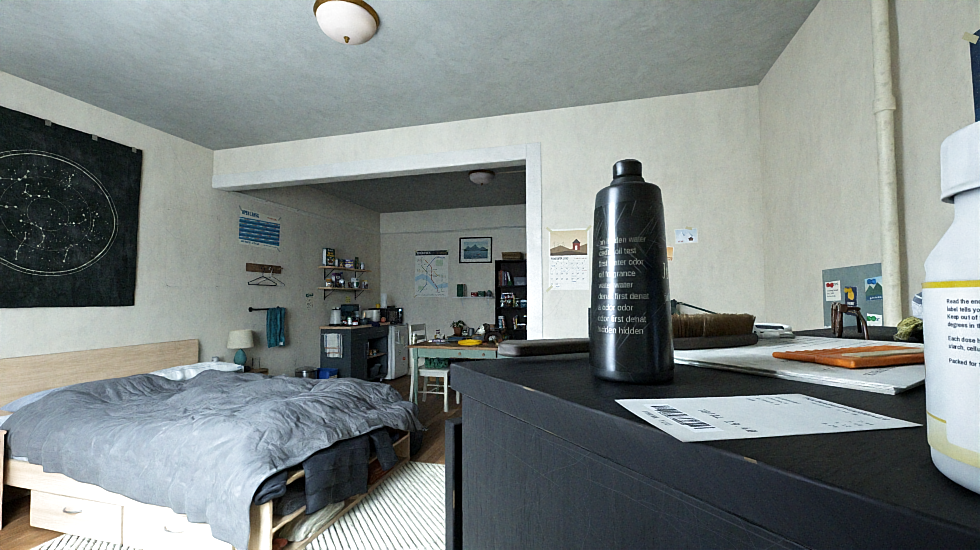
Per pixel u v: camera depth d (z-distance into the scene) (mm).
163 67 2579
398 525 2302
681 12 2109
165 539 2021
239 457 1915
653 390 234
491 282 6540
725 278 2852
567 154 3157
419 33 2269
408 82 2786
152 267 3471
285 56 2475
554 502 222
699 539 150
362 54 2461
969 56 1208
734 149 2864
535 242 3186
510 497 260
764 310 2785
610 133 3081
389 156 3544
